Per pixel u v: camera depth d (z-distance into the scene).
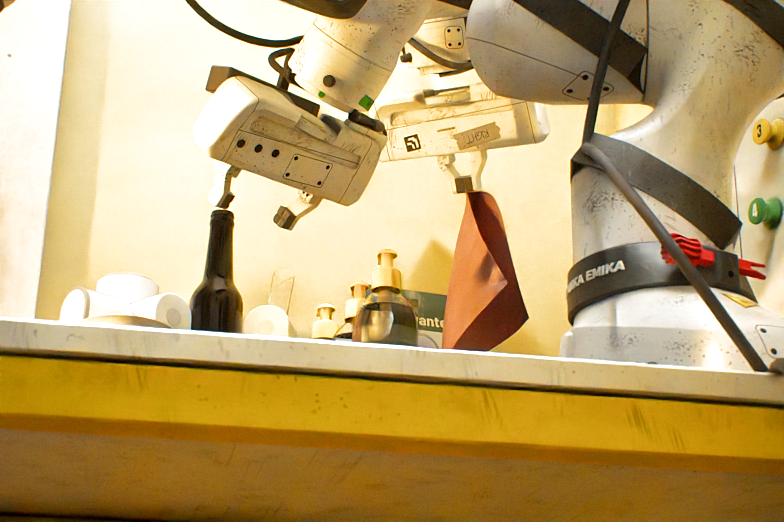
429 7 1.262
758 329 0.817
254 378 0.641
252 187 1.628
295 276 1.608
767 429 0.682
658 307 0.863
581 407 0.667
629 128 0.948
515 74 0.998
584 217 0.945
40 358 0.626
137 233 1.558
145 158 1.593
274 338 0.648
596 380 0.672
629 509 0.958
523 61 0.989
